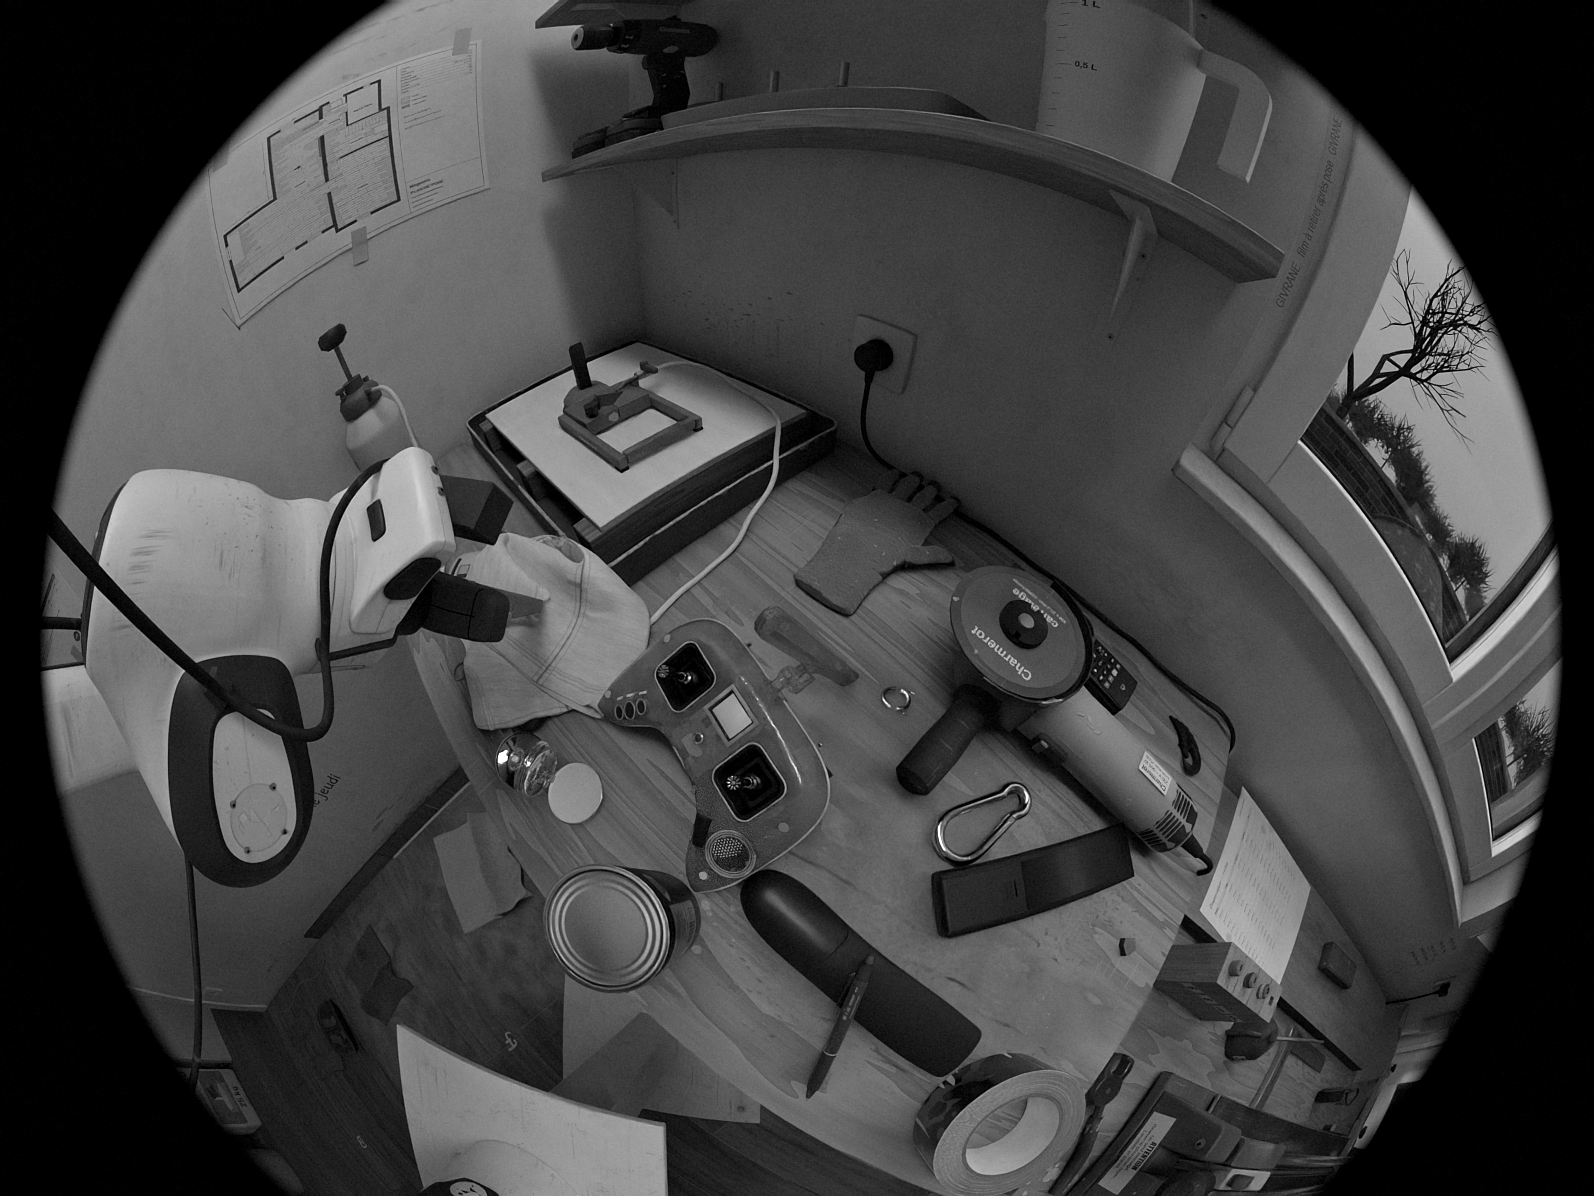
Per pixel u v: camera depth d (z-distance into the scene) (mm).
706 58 202
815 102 165
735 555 451
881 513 460
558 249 460
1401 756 154
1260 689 333
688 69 223
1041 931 273
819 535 474
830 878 297
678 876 289
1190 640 390
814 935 252
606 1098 359
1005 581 346
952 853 300
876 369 447
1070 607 342
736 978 252
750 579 436
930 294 365
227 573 59
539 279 479
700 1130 617
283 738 87
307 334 224
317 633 113
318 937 615
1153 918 269
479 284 407
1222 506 277
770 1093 202
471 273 382
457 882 893
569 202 402
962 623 319
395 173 156
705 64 212
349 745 637
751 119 172
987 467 473
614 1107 343
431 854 919
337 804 643
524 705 330
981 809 330
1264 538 255
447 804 1010
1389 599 170
